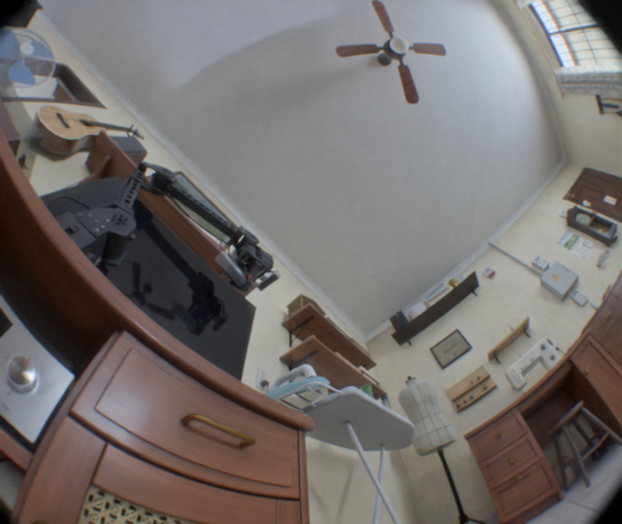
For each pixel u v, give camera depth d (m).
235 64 1.380
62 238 0.181
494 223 2.134
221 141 1.722
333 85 1.520
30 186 0.145
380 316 2.693
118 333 0.226
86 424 0.116
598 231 0.884
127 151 0.785
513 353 1.314
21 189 0.130
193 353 0.278
